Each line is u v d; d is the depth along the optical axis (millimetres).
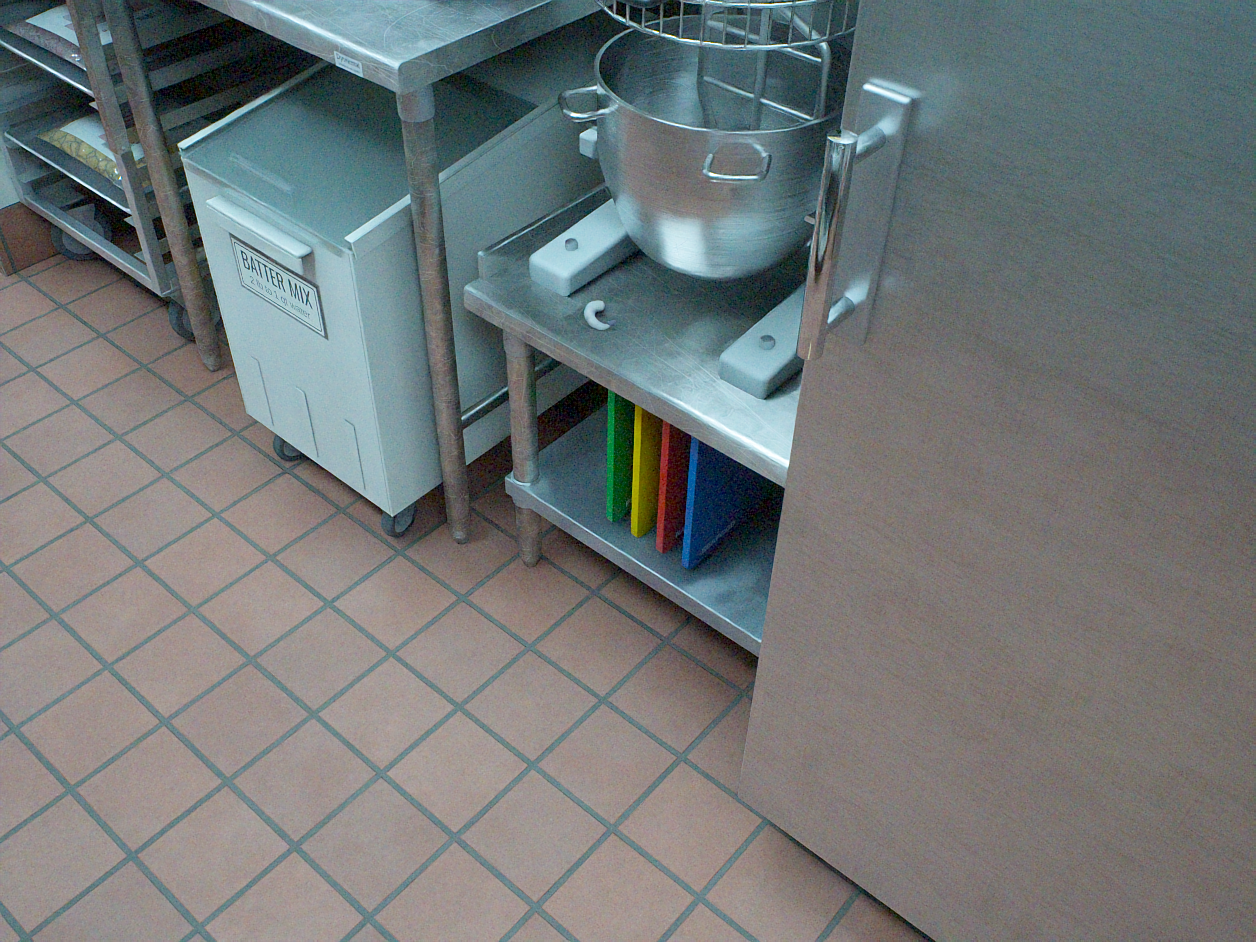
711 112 1474
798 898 1573
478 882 1581
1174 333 812
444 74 1429
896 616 1151
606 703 1796
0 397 2296
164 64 2172
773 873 1598
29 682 1806
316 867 1593
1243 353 787
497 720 1770
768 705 1379
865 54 860
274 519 2068
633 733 1758
